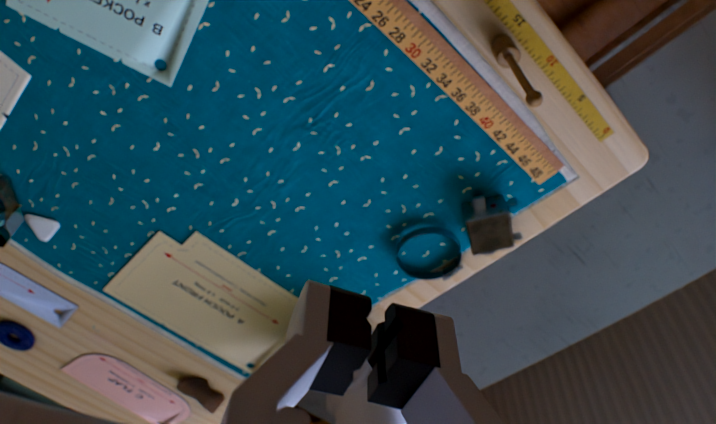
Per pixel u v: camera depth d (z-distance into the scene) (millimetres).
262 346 714
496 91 483
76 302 676
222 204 570
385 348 120
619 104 613
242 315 676
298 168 540
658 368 1392
